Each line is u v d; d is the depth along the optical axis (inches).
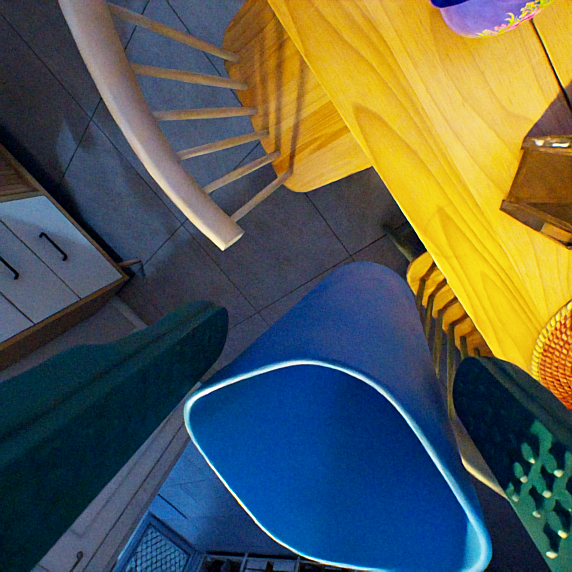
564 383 15.97
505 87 11.12
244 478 3.33
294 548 3.17
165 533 146.27
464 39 10.82
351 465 3.78
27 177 49.72
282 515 3.39
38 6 42.60
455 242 14.34
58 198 59.96
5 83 50.52
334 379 5.18
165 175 15.36
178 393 2.36
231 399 3.57
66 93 48.00
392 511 3.01
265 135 24.90
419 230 14.57
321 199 43.94
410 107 12.29
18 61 47.78
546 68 10.56
